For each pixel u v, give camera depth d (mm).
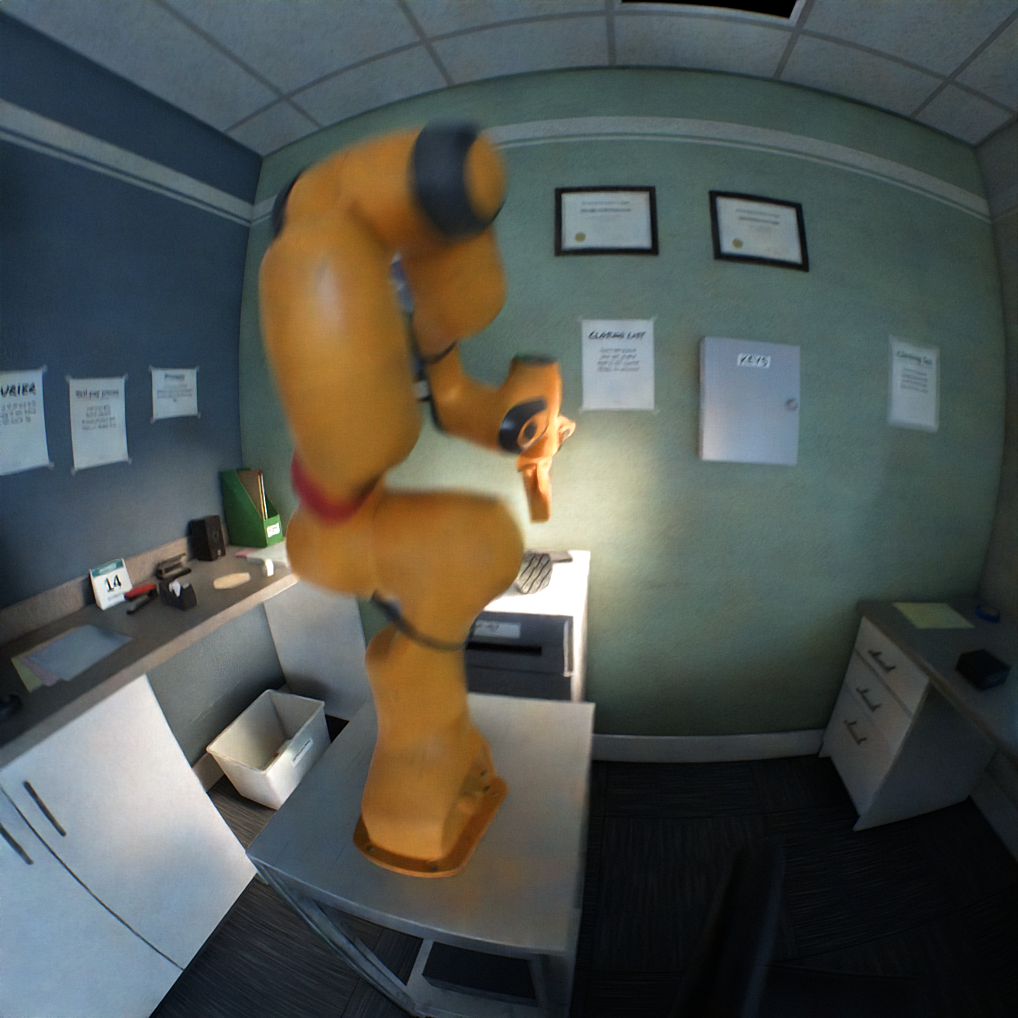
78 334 605
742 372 1085
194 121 678
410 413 298
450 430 635
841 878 841
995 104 437
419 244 269
